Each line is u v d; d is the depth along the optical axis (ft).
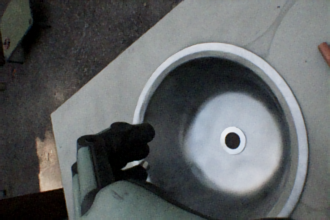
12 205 6.325
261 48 1.359
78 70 7.806
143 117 1.928
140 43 1.944
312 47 1.206
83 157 0.451
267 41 1.339
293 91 1.255
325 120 1.167
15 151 10.775
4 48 9.884
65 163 2.609
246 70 1.440
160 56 1.813
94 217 0.341
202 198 1.885
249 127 1.830
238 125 1.883
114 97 2.130
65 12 8.362
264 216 1.347
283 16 1.291
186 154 2.101
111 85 2.158
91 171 0.415
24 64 10.355
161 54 1.807
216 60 1.563
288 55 1.273
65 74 8.294
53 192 7.097
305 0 1.229
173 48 1.739
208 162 2.021
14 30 9.443
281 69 1.293
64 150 2.626
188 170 2.055
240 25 1.436
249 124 1.830
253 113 1.801
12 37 9.554
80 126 2.446
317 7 1.196
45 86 9.142
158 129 2.005
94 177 0.401
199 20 1.610
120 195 0.340
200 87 1.945
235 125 1.898
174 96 1.951
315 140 1.191
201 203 1.840
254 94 1.771
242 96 1.843
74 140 2.509
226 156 1.940
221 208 1.772
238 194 1.830
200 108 2.057
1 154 11.790
